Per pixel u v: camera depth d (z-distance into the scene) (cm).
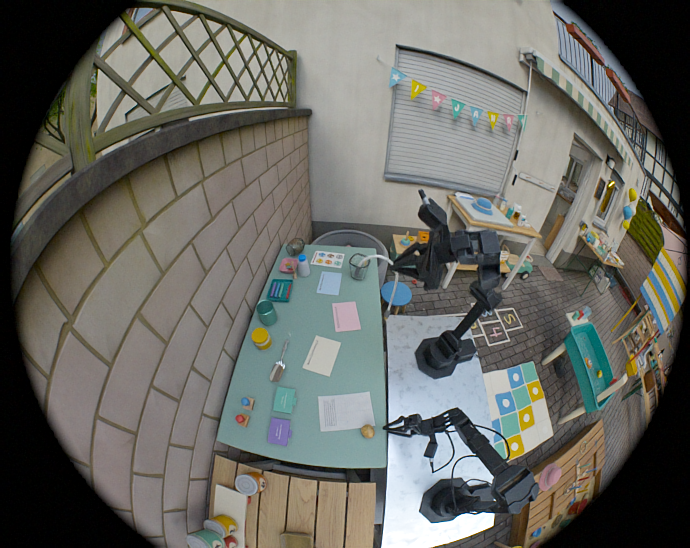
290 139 116.2
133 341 24.7
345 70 117.7
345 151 167.4
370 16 79.5
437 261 36.7
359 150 166.2
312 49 103.6
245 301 81.4
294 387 63.7
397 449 54.5
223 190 58.1
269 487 36.3
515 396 109.7
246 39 88.0
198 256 49.7
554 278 218.0
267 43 64.4
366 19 82.1
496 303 48.2
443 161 172.0
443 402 67.5
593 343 89.6
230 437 46.0
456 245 32.9
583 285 208.1
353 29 90.1
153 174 28.1
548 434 73.5
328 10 75.4
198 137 35.8
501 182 176.2
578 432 58.1
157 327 32.7
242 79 116.4
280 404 57.0
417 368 79.8
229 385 62.8
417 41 92.8
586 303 177.7
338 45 101.5
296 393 62.1
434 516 30.0
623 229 150.5
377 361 72.9
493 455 26.2
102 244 17.8
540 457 61.4
